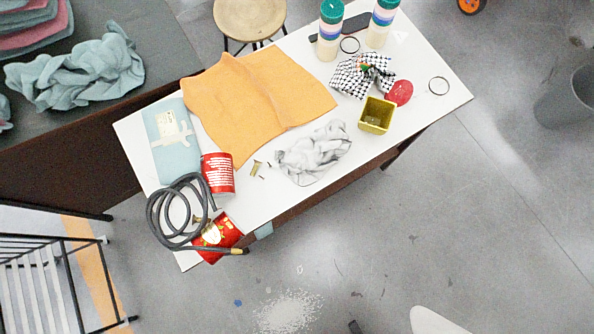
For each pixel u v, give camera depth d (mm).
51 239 1318
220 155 837
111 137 1151
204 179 811
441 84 990
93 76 906
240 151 925
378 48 1022
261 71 998
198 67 1044
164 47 1055
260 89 957
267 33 1400
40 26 977
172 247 822
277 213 879
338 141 869
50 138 993
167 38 1069
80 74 900
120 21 1070
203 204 791
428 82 992
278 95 970
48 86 850
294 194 894
